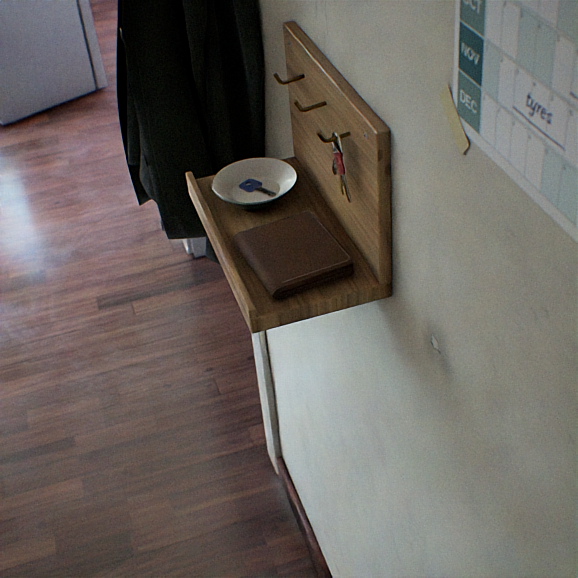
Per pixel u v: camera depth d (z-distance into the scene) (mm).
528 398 668
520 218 608
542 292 604
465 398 795
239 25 1174
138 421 2184
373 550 1319
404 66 737
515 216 614
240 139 1342
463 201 691
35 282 2659
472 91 626
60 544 1922
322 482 1583
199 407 2203
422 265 815
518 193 601
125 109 1336
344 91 869
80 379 2317
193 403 2216
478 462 804
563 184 539
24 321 2521
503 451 741
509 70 568
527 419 679
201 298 2534
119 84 1294
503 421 725
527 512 725
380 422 1097
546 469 669
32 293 2619
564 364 600
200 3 1139
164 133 1241
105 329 2464
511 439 718
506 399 708
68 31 3420
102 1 4409
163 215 1323
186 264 2666
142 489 2019
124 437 2147
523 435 694
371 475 1212
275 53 1137
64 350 2411
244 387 2244
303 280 899
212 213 1034
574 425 608
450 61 651
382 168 826
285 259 924
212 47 1200
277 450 1972
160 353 2369
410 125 757
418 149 754
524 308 636
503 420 724
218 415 2177
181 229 1333
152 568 1856
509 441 723
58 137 3352
